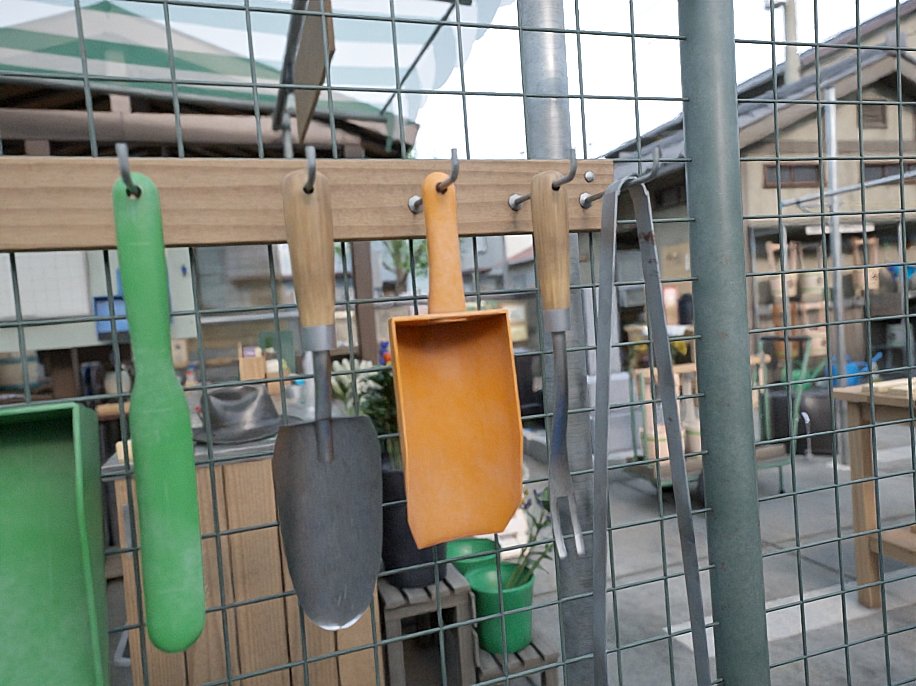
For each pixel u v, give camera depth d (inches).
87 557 14.69
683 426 143.32
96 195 17.57
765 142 258.82
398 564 70.21
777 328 25.82
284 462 17.40
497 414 19.18
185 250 134.28
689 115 24.35
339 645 65.40
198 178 18.34
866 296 27.22
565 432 19.81
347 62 114.66
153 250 15.52
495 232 21.17
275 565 63.28
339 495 18.19
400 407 17.28
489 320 19.26
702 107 23.90
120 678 87.91
